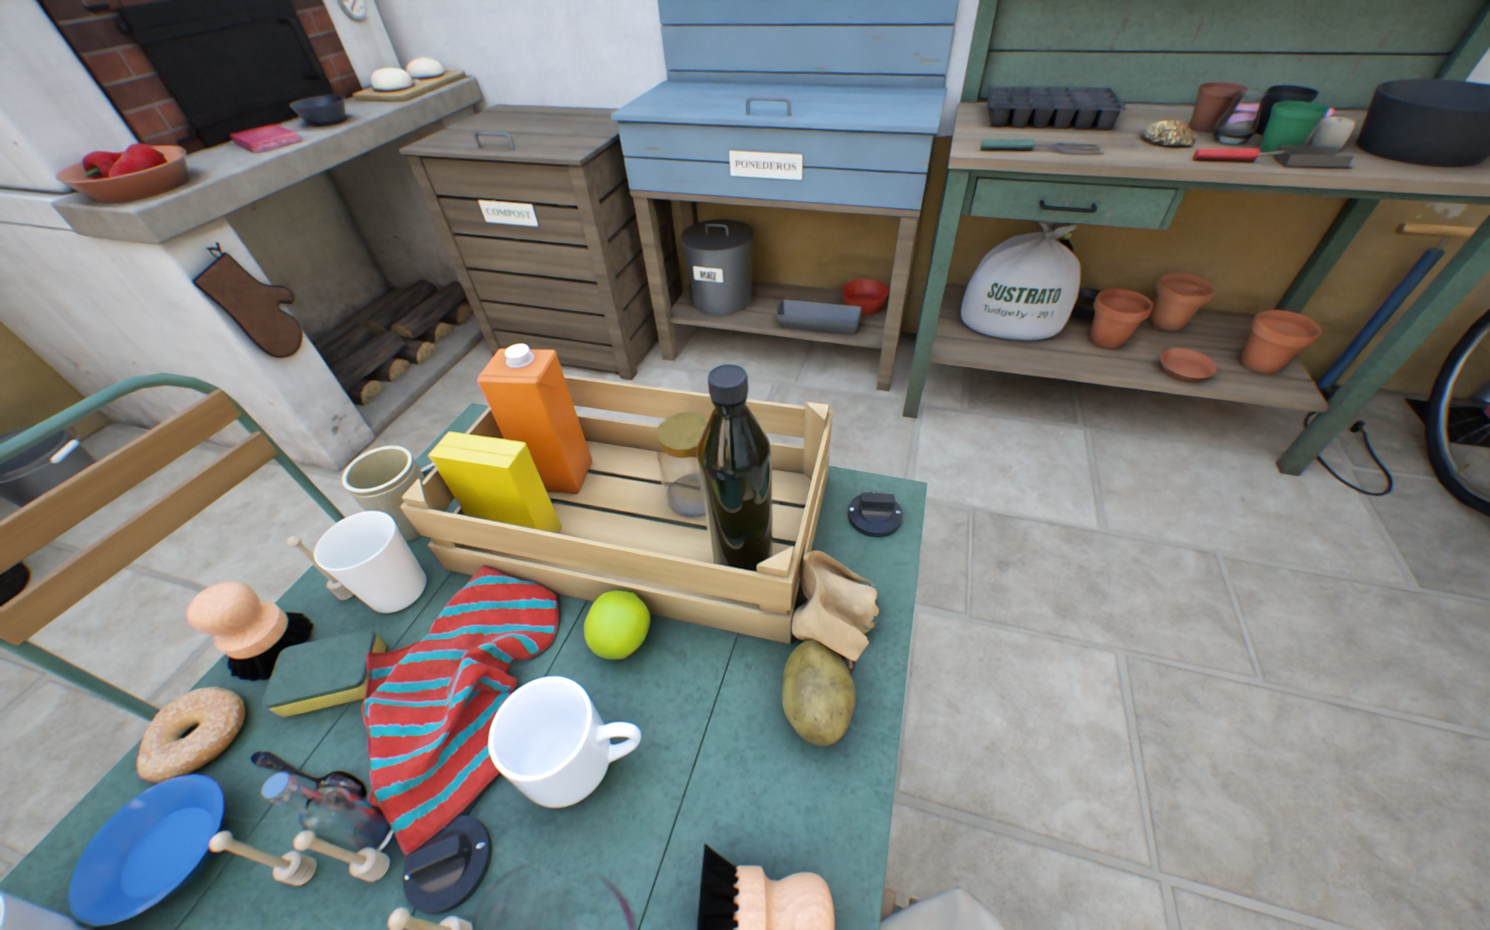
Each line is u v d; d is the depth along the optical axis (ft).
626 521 2.467
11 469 5.915
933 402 6.780
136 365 5.952
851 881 1.564
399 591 2.161
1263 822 3.698
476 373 7.584
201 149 5.288
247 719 1.947
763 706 1.908
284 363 5.566
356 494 2.254
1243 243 6.038
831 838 1.637
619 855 1.628
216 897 1.597
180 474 6.433
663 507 2.515
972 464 6.045
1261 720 4.134
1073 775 3.934
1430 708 4.144
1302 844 3.608
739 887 1.398
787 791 1.726
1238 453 5.998
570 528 2.453
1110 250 6.445
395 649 2.109
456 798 1.722
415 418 6.963
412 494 2.060
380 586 2.089
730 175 5.678
